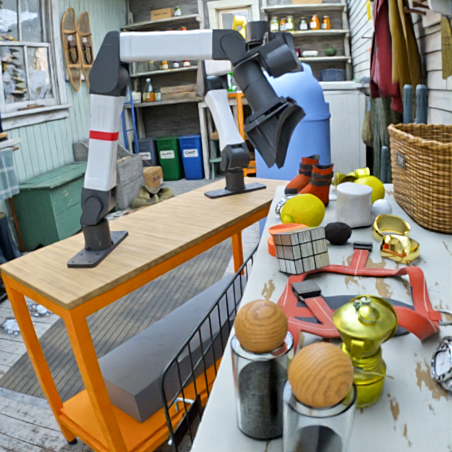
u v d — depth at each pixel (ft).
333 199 3.024
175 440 1.673
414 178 2.340
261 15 13.056
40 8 9.025
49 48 9.435
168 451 3.310
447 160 2.024
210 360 3.723
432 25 4.108
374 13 5.450
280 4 12.783
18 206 8.278
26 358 4.725
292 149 7.013
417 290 1.561
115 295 2.451
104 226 2.805
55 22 9.398
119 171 10.830
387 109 6.203
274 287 1.811
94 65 2.338
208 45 2.322
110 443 2.575
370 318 0.959
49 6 9.100
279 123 2.280
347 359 0.725
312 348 0.740
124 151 12.271
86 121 11.508
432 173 2.125
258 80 2.381
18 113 8.181
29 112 8.572
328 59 12.537
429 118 4.830
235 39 2.286
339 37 12.798
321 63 13.259
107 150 2.592
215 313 4.061
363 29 9.667
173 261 2.848
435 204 2.174
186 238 3.007
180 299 6.064
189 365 3.468
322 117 6.944
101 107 2.480
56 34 9.523
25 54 8.508
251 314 0.895
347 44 12.559
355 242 2.108
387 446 0.894
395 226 2.276
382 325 0.971
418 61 4.724
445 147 1.980
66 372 4.459
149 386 3.076
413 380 1.120
